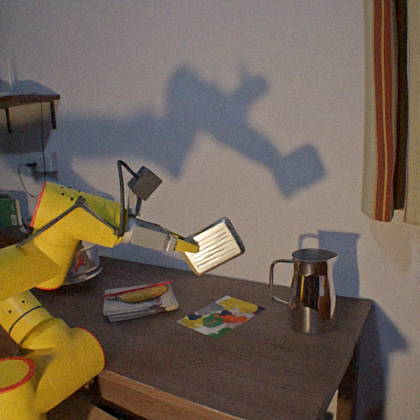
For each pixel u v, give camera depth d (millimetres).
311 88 1126
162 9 1317
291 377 823
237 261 1376
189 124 1359
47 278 676
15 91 1804
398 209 1060
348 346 922
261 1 1143
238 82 1236
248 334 1008
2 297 599
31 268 635
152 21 1347
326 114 1121
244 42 1197
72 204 641
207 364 888
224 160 1320
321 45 1085
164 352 945
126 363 906
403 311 1122
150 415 887
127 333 1042
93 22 1481
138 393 891
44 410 720
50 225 617
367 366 1212
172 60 1340
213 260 746
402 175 1039
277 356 903
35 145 1804
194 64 1301
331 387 784
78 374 788
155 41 1358
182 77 1334
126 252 1641
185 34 1294
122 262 1603
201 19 1253
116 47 1449
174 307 1153
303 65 1123
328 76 1095
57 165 1752
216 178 1350
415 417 1162
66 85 1622
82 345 822
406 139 1013
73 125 1648
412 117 873
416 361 1130
